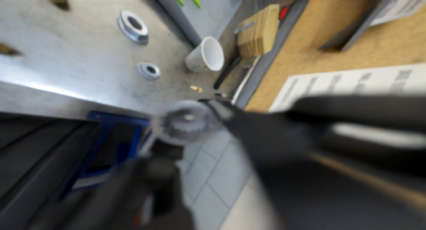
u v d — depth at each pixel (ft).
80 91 0.490
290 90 1.359
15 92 1.466
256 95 1.682
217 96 1.340
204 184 1.713
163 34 0.634
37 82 0.400
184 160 2.292
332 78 1.123
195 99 1.094
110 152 2.733
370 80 0.938
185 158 2.307
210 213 1.453
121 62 0.550
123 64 0.560
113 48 0.508
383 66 0.926
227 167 1.566
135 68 0.605
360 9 1.224
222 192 1.462
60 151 0.677
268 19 0.945
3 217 0.418
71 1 0.381
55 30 0.382
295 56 1.518
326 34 1.360
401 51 0.895
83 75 0.476
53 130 0.790
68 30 0.401
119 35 0.504
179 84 0.871
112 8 0.454
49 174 0.569
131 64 0.584
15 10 0.322
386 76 0.888
